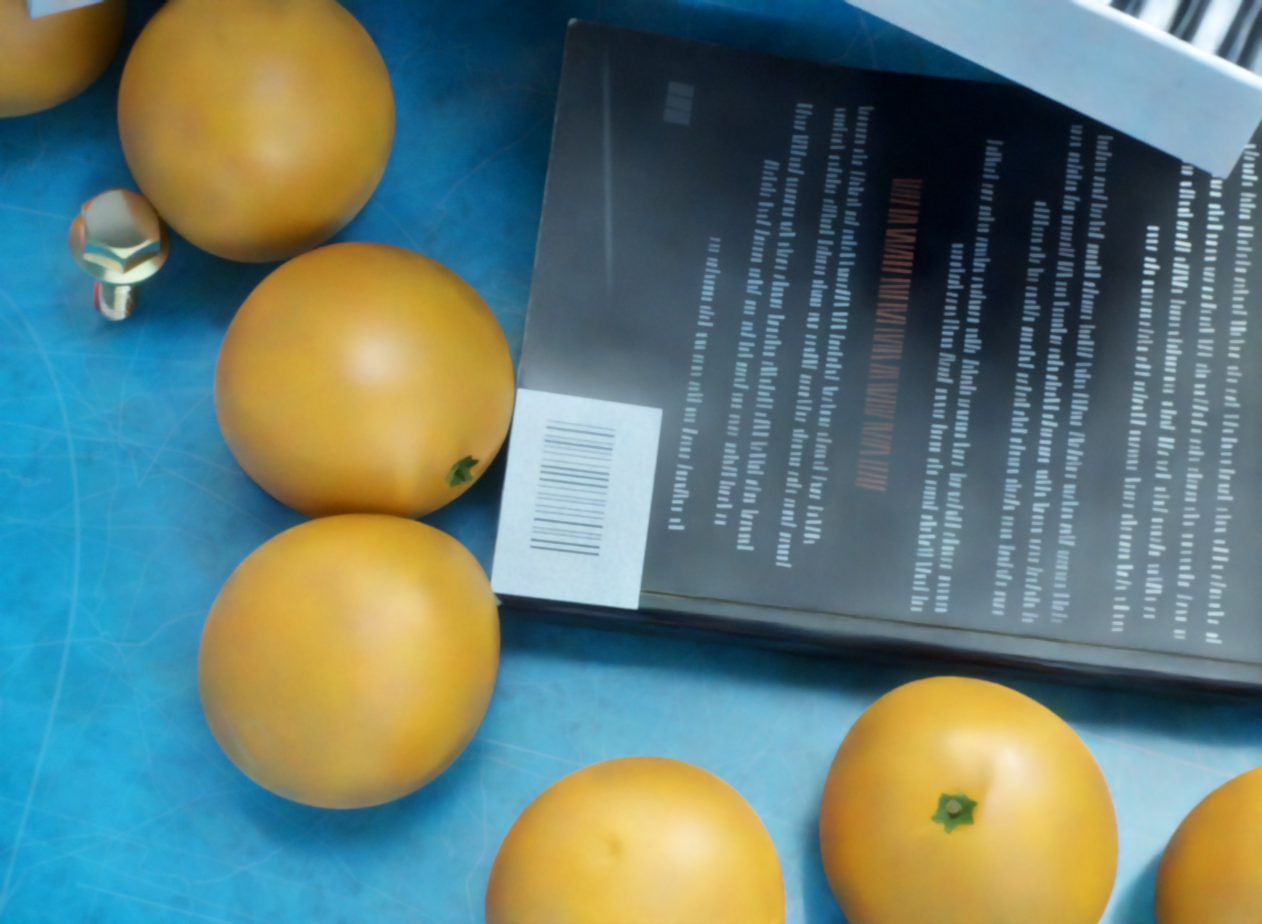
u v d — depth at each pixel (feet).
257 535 1.757
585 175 1.753
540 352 1.714
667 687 1.731
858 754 1.586
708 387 1.718
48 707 1.722
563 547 1.685
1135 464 1.707
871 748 1.579
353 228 1.822
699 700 1.729
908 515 1.694
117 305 1.777
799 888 1.694
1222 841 1.560
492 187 1.832
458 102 1.851
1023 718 1.580
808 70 1.789
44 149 1.836
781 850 1.701
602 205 1.749
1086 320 1.736
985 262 1.748
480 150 1.840
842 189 1.763
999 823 1.538
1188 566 1.687
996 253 1.750
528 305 1.723
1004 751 1.555
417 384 1.630
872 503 1.696
